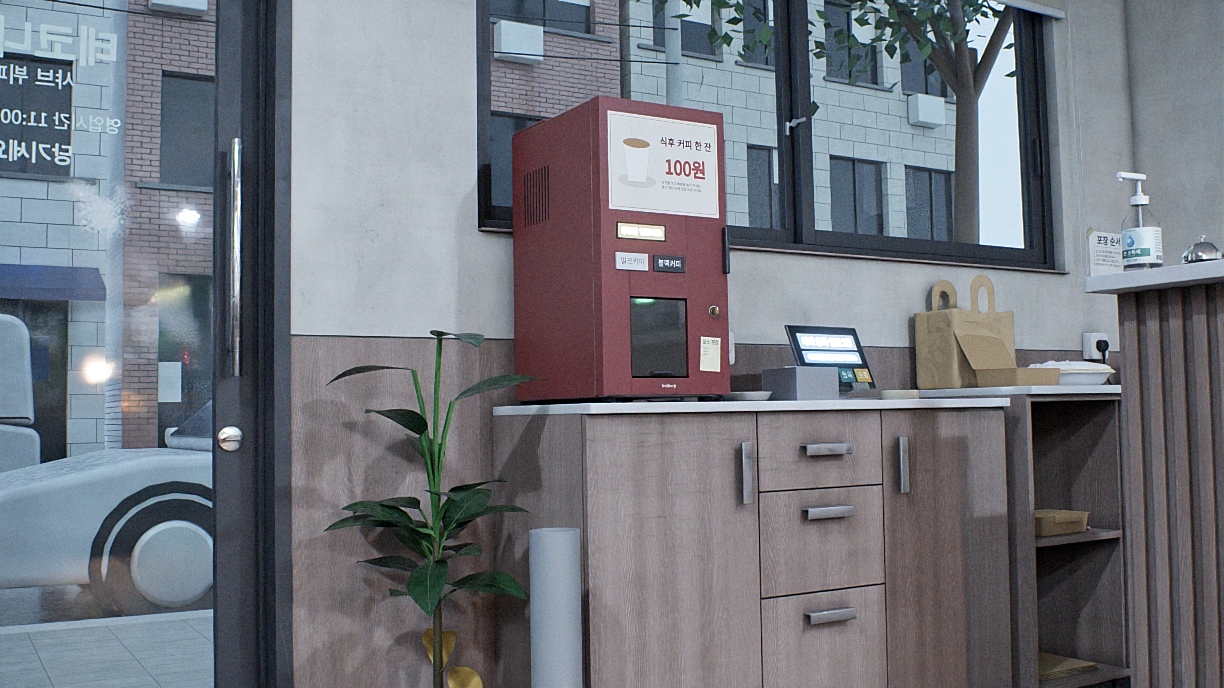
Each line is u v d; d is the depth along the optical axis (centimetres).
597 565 228.0
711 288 246.7
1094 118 384.3
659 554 235.5
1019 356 357.6
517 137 267.0
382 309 254.0
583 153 240.3
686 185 245.0
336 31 252.4
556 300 249.4
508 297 269.8
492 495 264.7
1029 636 290.2
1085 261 377.0
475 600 260.9
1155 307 224.9
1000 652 284.3
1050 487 332.4
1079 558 323.4
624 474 232.4
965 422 282.5
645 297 239.7
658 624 234.3
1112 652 313.3
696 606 239.3
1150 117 388.2
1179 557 219.4
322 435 245.5
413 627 253.1
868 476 265.4
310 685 240.8
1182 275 210.4
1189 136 375.7
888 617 266.0
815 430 258.2
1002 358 322.9
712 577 241.7
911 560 270.7
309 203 247.1
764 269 308.5
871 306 327.2
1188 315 220.0
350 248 251.2
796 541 253.6
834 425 261.1
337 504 246.3
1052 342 366.0
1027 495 291.8
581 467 229.9
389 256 255.6
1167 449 223.4
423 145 261.2
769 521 250.1
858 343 294.5
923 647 271.1
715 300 247.0
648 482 235.2
